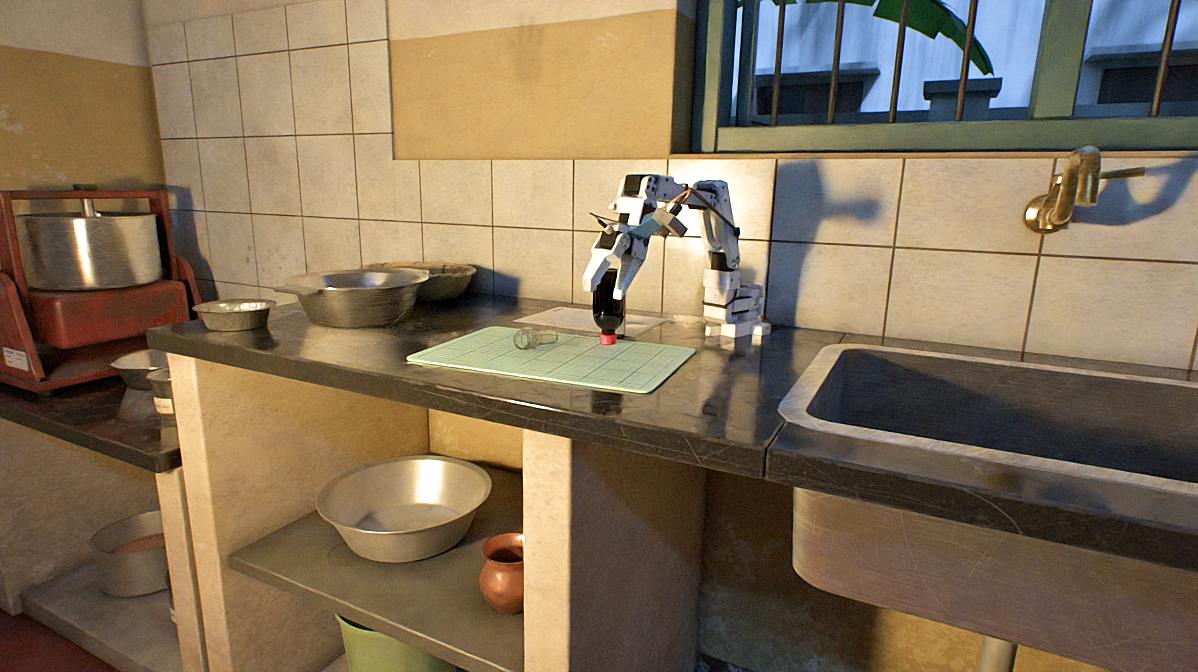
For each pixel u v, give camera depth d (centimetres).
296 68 162.2
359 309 109.4
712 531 135.0
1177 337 93.8
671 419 70.8
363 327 111.7
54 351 170.5
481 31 137.4
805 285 116.1
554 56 130.9
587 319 121.7
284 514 130.1
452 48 141.5
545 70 132.4
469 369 88.4
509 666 93.3
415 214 153.7
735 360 95.1
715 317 107.8
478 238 146.7
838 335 112.2
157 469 116.2
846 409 104.2
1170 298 93.3
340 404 139.4
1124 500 53.9
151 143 193.1
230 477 118.8
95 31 177.3
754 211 117.7
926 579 68.7
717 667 140.7
